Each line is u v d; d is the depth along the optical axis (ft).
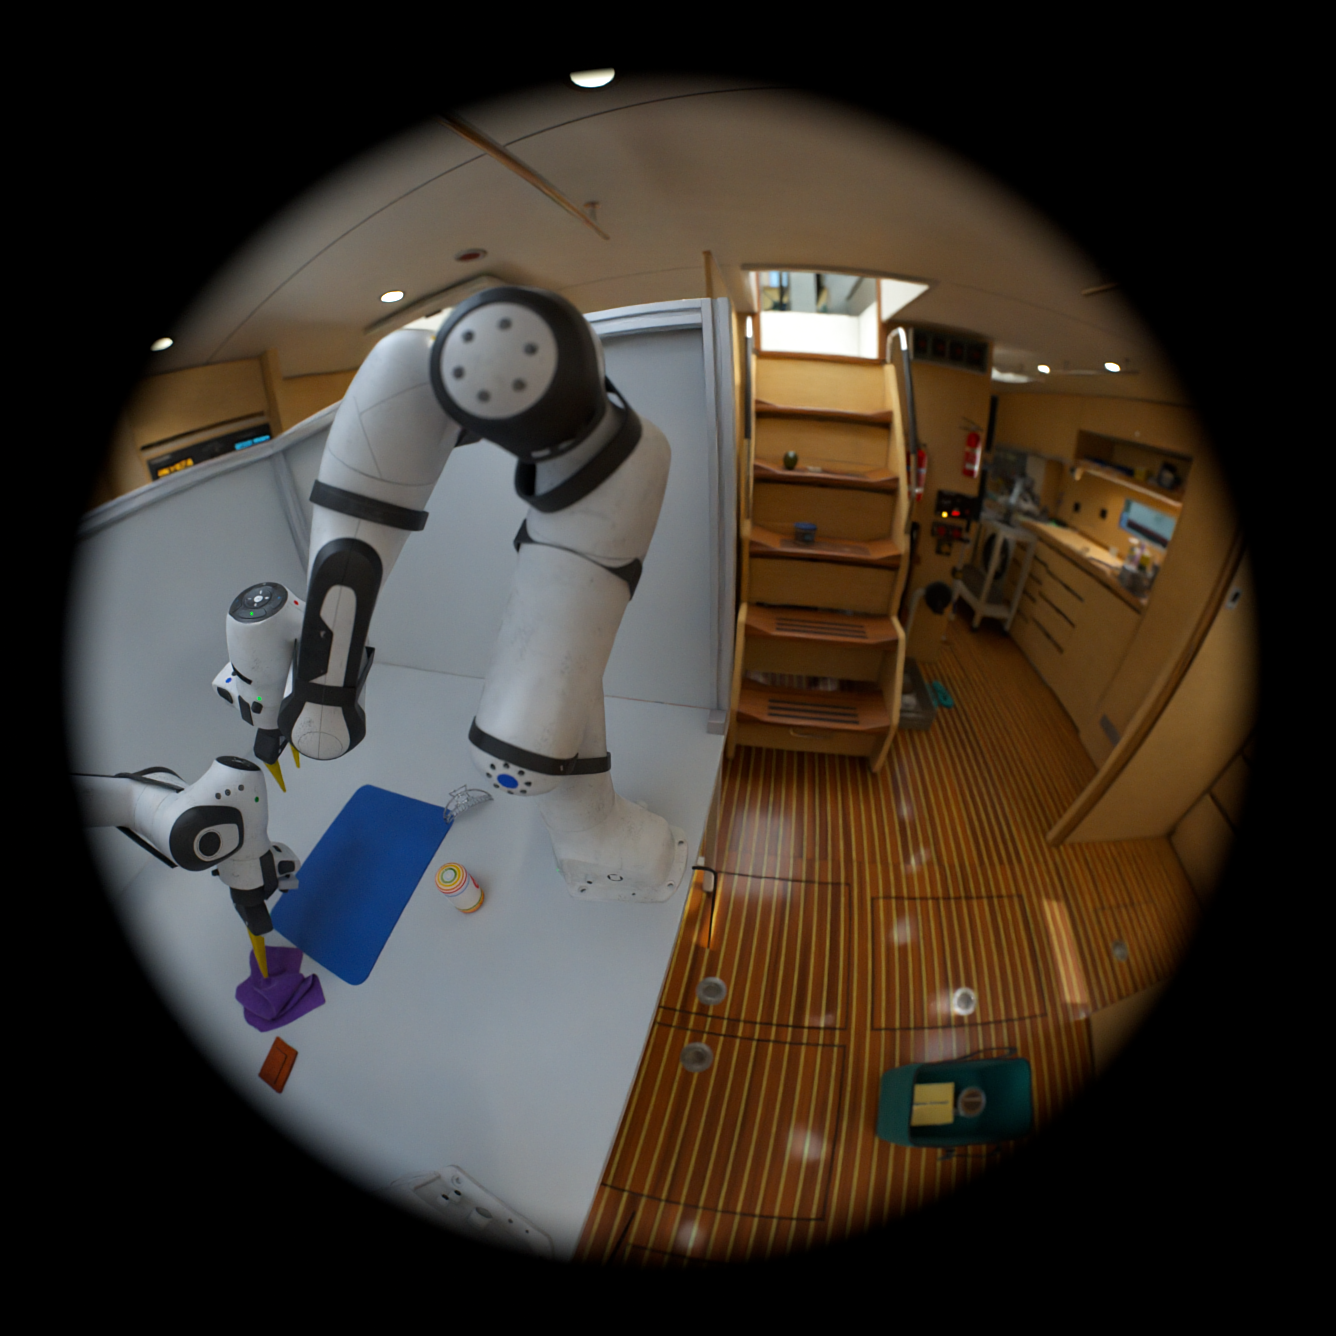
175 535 1.851
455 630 3.287
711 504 2.073
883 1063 2.584
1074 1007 2.298
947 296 2.985
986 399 4.802
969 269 2.140
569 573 1.033
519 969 1.561
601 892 1.883
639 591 2.638
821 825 5.154
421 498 0.980
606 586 1.086
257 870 1.183
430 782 2.542
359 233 1.365
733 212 1.986
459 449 2.332
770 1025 3.150
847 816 5.214
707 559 2.396
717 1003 3.413
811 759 6.150
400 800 2.387
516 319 0.535
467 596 3.037
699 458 2.063
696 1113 2.467
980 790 5.159
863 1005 3.146
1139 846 3.507
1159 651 3.632
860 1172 1.735
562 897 1.891
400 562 3.021
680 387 1.857
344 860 1.964
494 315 0.525
